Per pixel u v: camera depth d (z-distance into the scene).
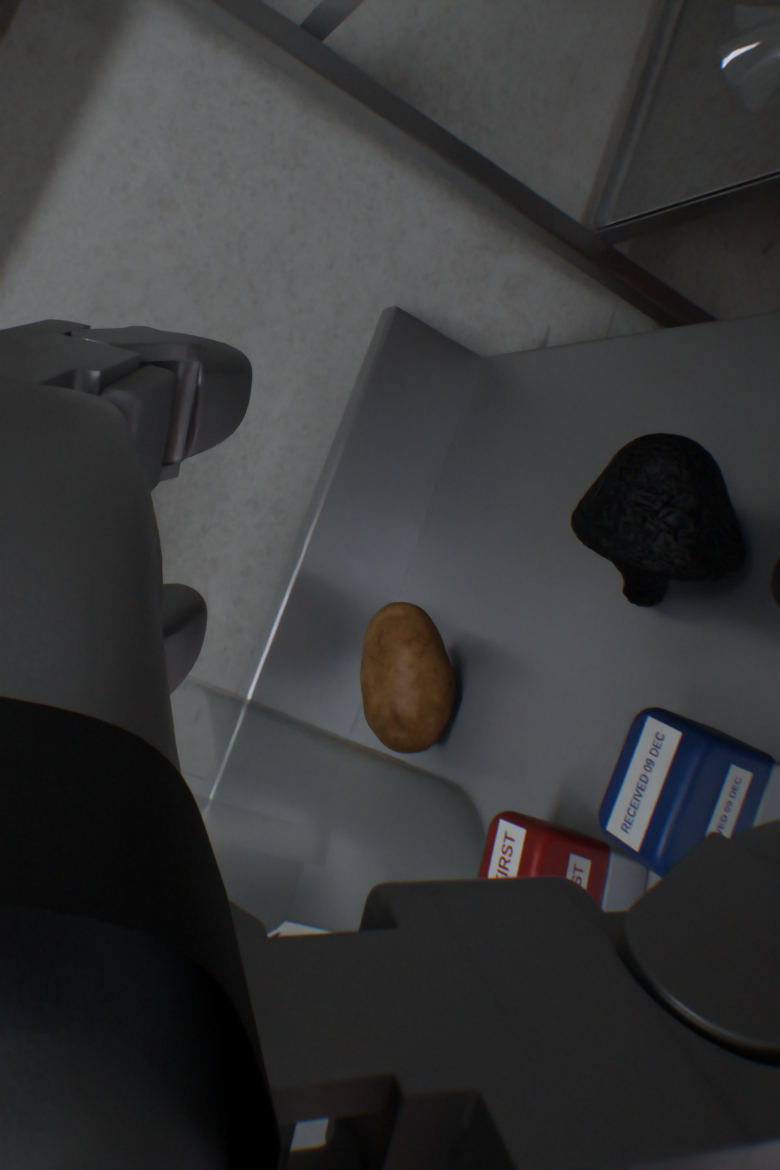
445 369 0.736
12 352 0.115
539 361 0.675
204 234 0.686
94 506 0.068
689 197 0.662
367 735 0.664
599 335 0.847
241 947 0.063
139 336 0.148
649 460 0.431
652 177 0.737
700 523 0.419
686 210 0.667
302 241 0.721
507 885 0.079
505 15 0.818
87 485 0.071
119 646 0.057
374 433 0.706
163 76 0.678
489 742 0.550
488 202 0.722
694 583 0.468
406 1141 0.055
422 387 0.726
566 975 0.066
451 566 0.662
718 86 0.712
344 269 0.736
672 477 0.423
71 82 0.649
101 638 0.057
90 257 0.649
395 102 0.671
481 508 0.660
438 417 0.731
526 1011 0.062
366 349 0.741
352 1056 0.056
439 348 0.735
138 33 0.671
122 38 0.666
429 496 0.724
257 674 0.656
